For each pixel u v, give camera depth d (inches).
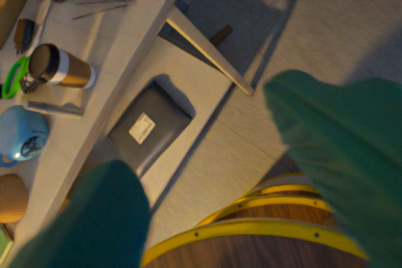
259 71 49.30
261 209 21.27
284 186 29.40
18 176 22.04
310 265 11.63
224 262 13.10
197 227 13.99
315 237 11.72
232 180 49.39
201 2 55.01
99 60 19.78
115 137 45.36
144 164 43.01
